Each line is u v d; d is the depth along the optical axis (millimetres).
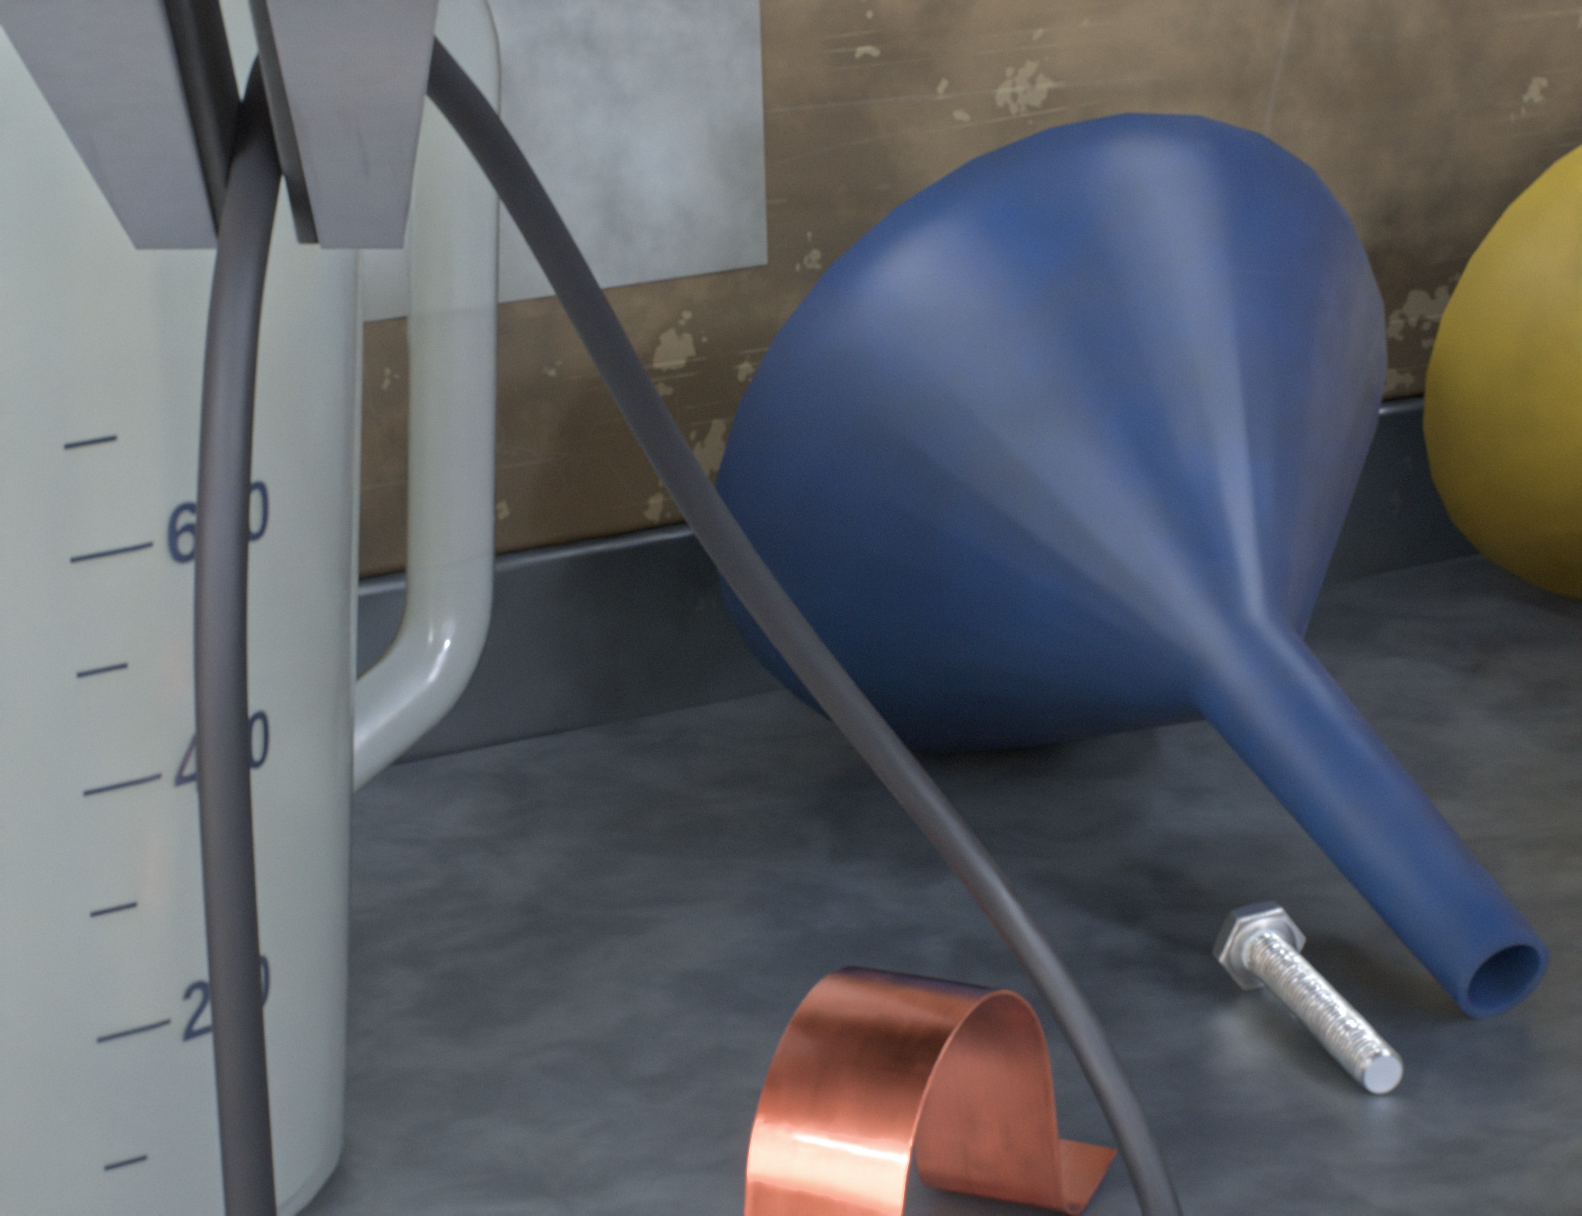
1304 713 587
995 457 605
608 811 648
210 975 337
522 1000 577
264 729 482
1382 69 735
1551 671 701
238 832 333
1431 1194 510
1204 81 718
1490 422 703
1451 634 722
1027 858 624
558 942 597
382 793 659
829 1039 469
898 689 635
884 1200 459
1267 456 611
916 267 606
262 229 340
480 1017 572
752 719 689
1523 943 556
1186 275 611
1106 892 610
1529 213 696
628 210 671
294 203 347
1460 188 749
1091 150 612
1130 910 603
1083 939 592
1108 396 604
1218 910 602
